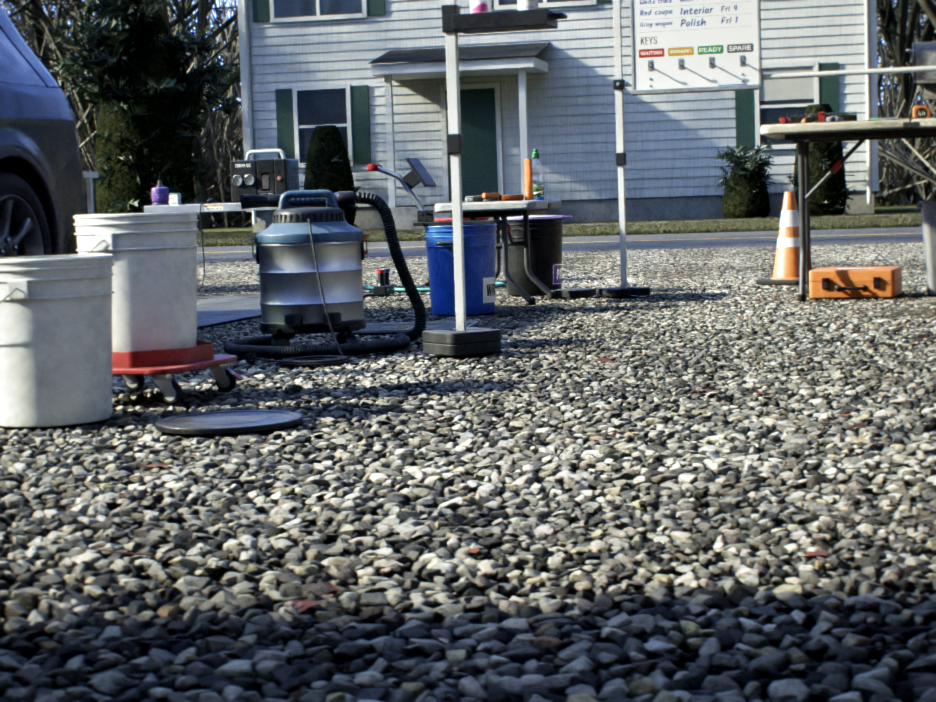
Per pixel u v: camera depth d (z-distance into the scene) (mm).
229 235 30071
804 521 2488
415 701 1660
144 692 1715
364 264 13904
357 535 2482
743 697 1658
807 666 1738
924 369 4486
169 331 4249
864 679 1653
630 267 11601
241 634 1959
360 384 4557
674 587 2075
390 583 2135
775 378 4380
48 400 3813
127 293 4206
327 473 3059
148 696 1714
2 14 7265
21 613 2064
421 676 1735
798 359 4890
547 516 2595
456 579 2171
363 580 2203
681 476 2887
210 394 4466
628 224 27166
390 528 2509
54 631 1972
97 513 2730
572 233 22426
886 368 4521
